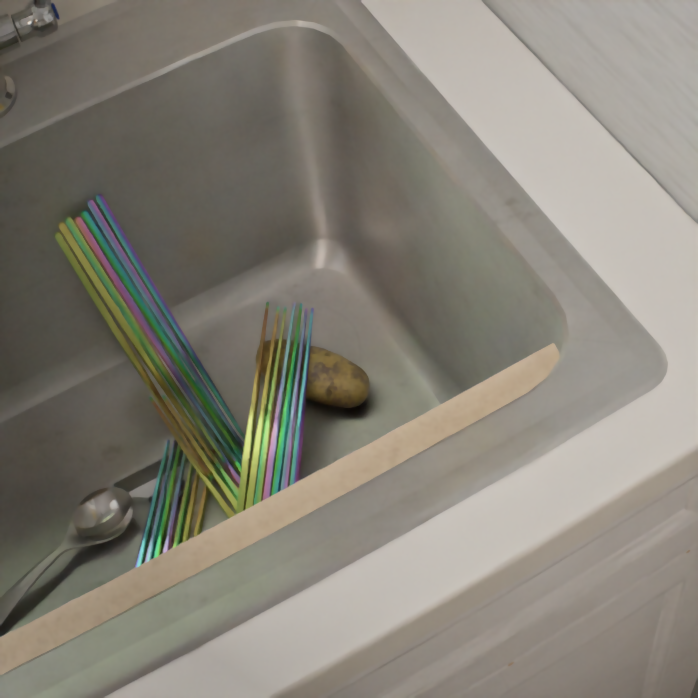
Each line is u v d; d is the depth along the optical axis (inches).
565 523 26.19
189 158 37.54
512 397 30.00
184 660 23.70
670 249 31.20
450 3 37.10
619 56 31.74
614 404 28.05
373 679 28.30
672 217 31.88
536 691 36.75
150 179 37.08
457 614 25.77
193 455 37.10
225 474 37.36
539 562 26.48
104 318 35.77
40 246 35.94
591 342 29.19
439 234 35.22
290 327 39.57
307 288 42.57
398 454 28.86
